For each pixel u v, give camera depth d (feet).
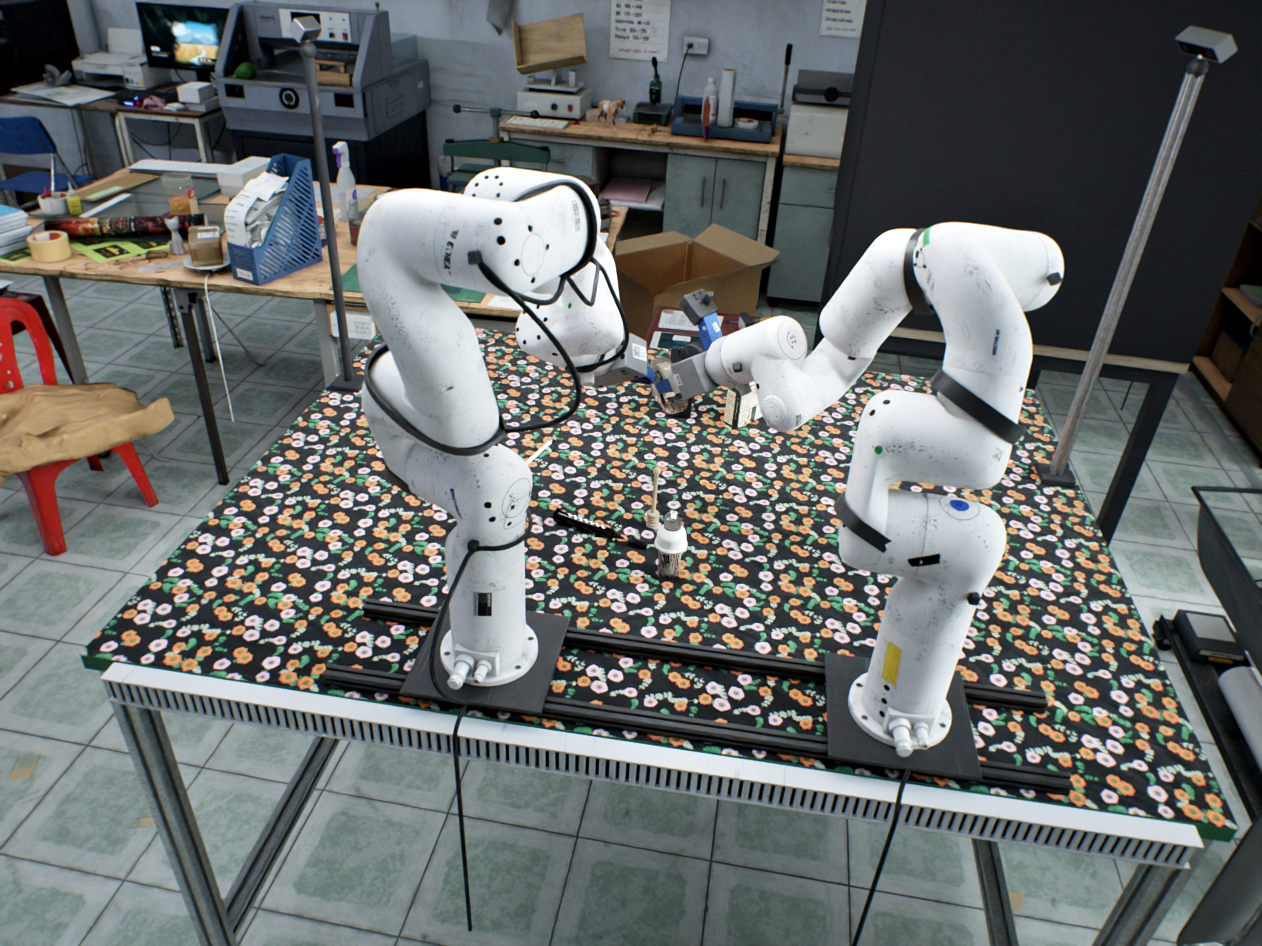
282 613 4.235
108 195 10.676
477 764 7.249
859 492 3.213
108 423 8.989
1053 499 5.378
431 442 3.170
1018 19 6.870
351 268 9.264
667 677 4.021
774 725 3.821
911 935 6.229
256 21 13.973
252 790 6.934
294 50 14.330
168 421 9.509
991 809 3.530
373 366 3.258
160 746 4.403
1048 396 13.174
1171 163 4.535
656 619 4.333
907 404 3.154
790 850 6.740
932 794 3.577
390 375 3.203
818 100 14.434
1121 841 3.481
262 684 3.876
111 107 14.650
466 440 3.157
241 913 5.404
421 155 16.263
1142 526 10.515
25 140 13.640
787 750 3.680
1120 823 3.503
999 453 3.115
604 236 10.229
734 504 5.168
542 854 6.611
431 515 4.935
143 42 15.357
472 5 15.362
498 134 10.681
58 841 6.484
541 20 15.307
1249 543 10.336
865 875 6.597
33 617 8.361
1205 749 7.745
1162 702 4.039
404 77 14.885
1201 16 6.628
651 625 4.296
